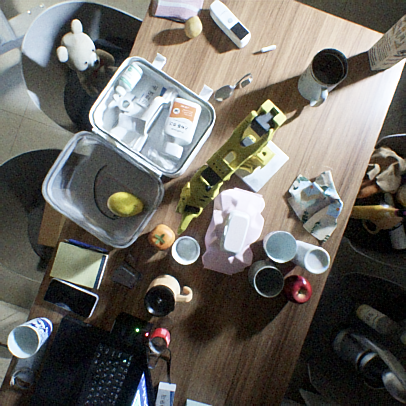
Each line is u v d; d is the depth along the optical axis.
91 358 0.609
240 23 0.623
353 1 1.415
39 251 0.873
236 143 0.393
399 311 0.824
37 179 0.869
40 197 0.877
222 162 0.396
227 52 0.650
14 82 1.386
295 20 0.654
